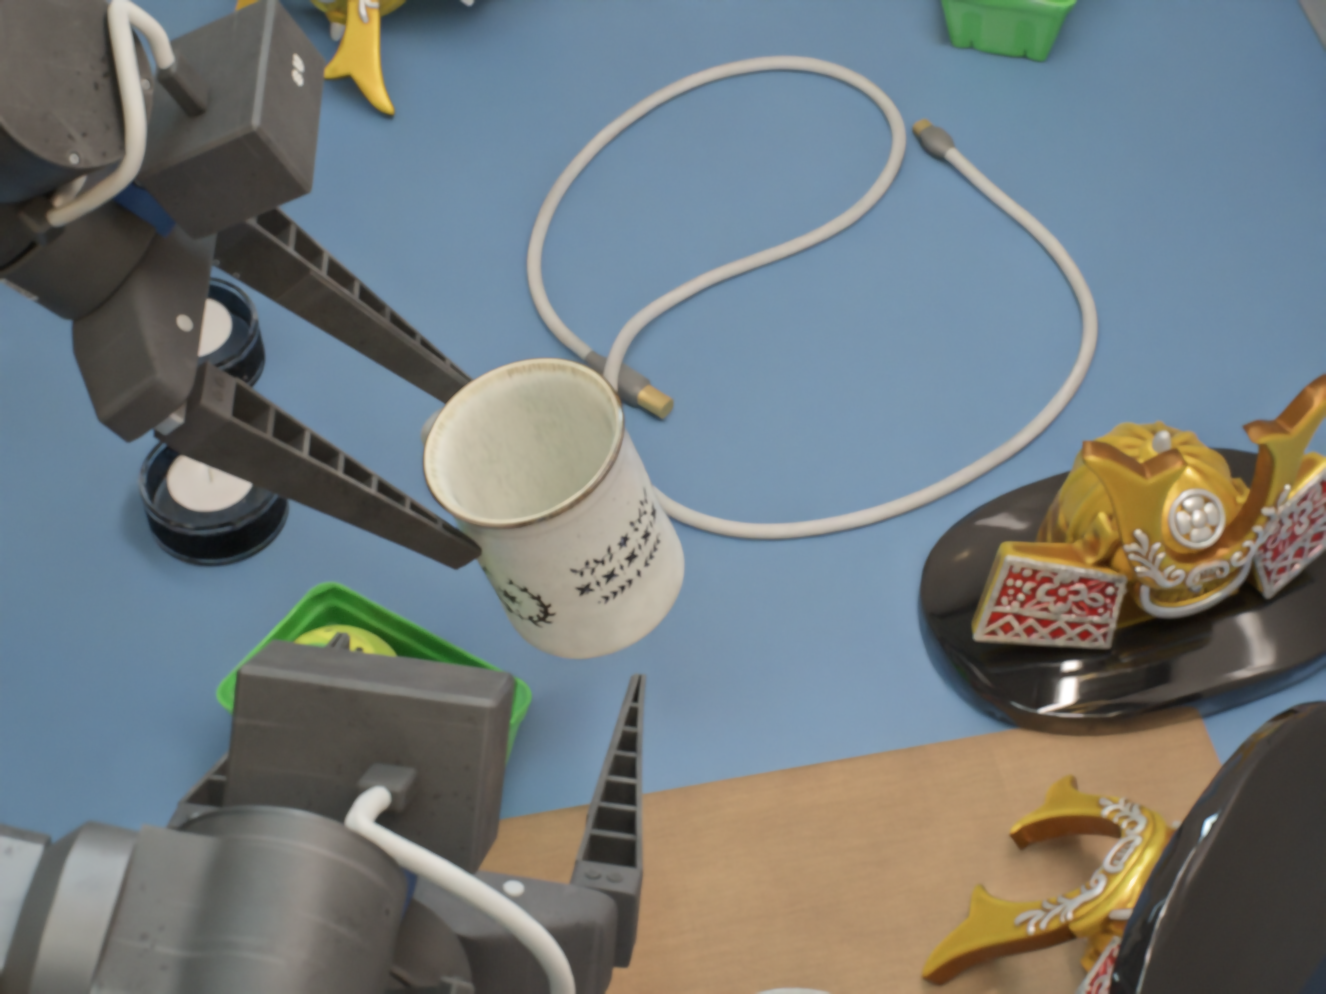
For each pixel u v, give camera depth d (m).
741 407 1.186
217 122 0.775
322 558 1.130
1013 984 0.989
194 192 0.783
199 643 1.101
